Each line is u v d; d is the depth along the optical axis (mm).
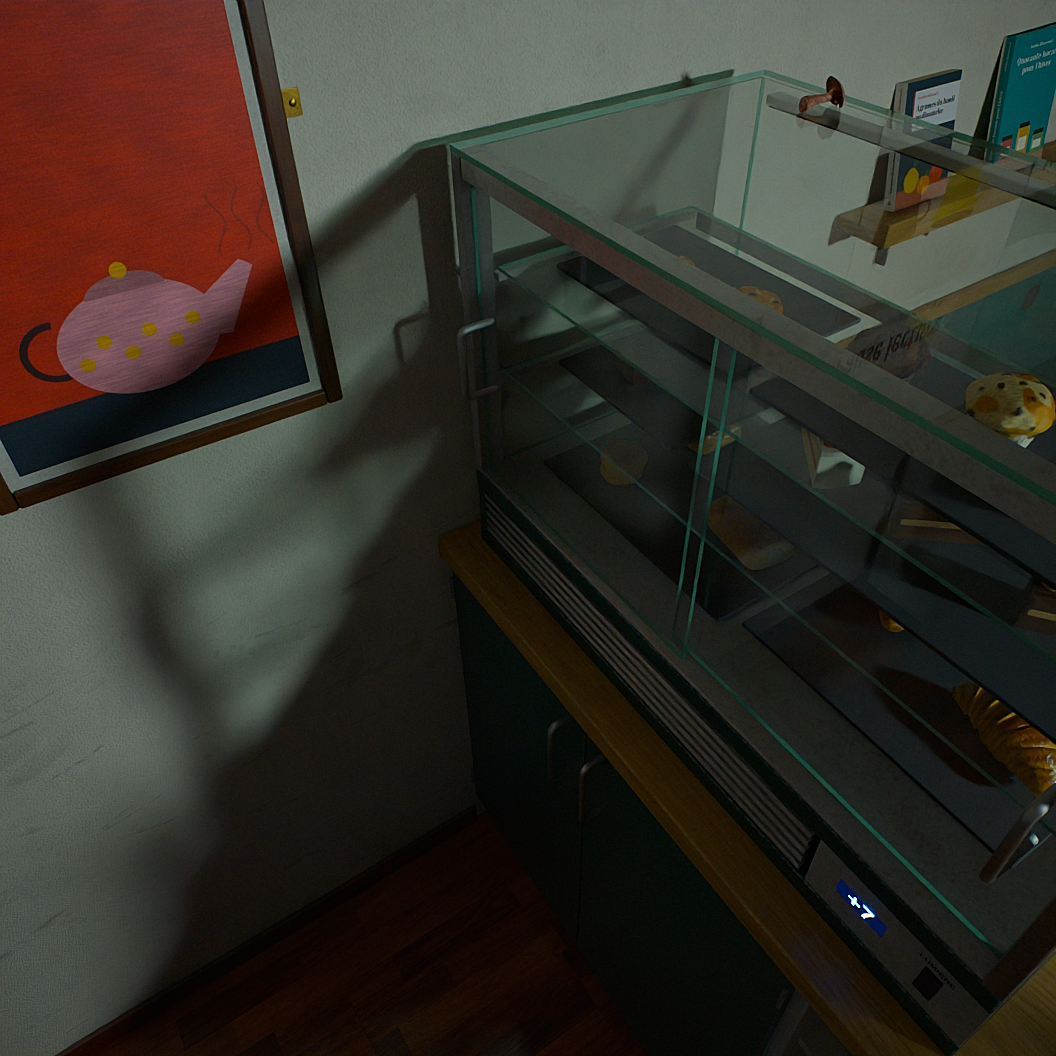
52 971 1493
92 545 1079
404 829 1886
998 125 1579
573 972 1779
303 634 1372
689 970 1234
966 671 794
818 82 1328
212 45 839
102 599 1130
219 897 1644
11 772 1205
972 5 1425
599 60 1095
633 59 1122
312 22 885
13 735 1172
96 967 1554
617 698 1165
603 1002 1736
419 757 1760
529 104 1074
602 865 1387
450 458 1334
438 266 1130
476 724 1727
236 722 1401
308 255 1003
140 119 840
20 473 968
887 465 780
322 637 1401
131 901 1506
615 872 1345
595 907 1506
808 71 1303
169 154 871
